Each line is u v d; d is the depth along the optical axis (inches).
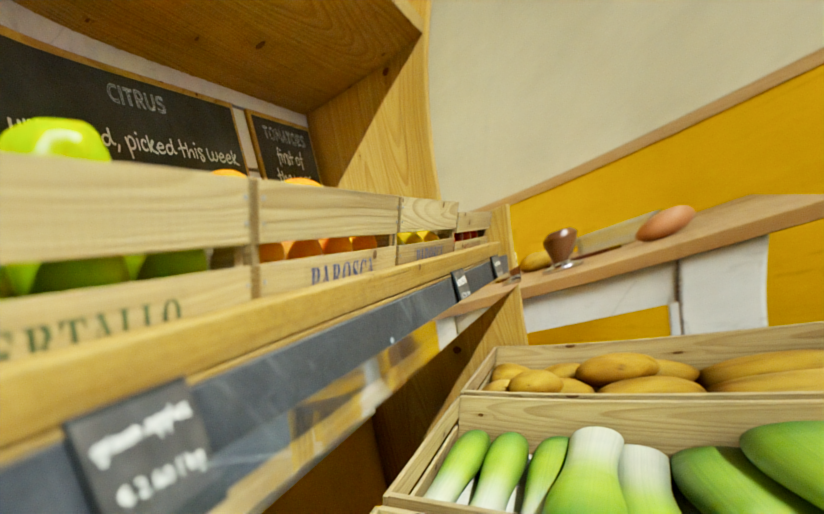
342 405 13.57
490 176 83.37
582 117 77.66
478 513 17.40
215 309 11.58
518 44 79.71
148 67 30.12
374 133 43.60
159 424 7.94
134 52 29.08
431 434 25.06
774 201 45.29
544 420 27.74
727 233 37.78
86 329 8.57
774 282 74.78
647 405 25.58
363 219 18.15
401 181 43.33
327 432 11.64
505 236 39.95
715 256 38.64
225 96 36.39
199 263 11.37
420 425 48.61
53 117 23.79
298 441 11.24
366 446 50.46
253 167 38.22
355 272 18.22
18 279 8.80
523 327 40.91
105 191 8.47
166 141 30.05
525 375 32.54
